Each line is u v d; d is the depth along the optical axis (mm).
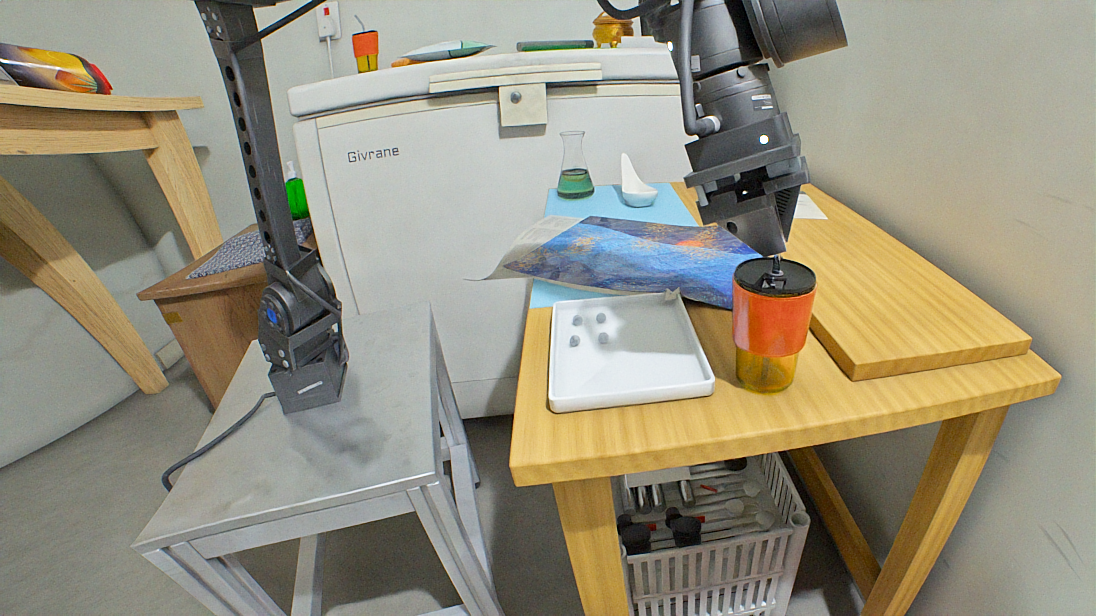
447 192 924
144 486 904
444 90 800
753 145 287
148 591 705
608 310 475
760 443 345
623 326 450
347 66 1243
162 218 1258
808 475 906
